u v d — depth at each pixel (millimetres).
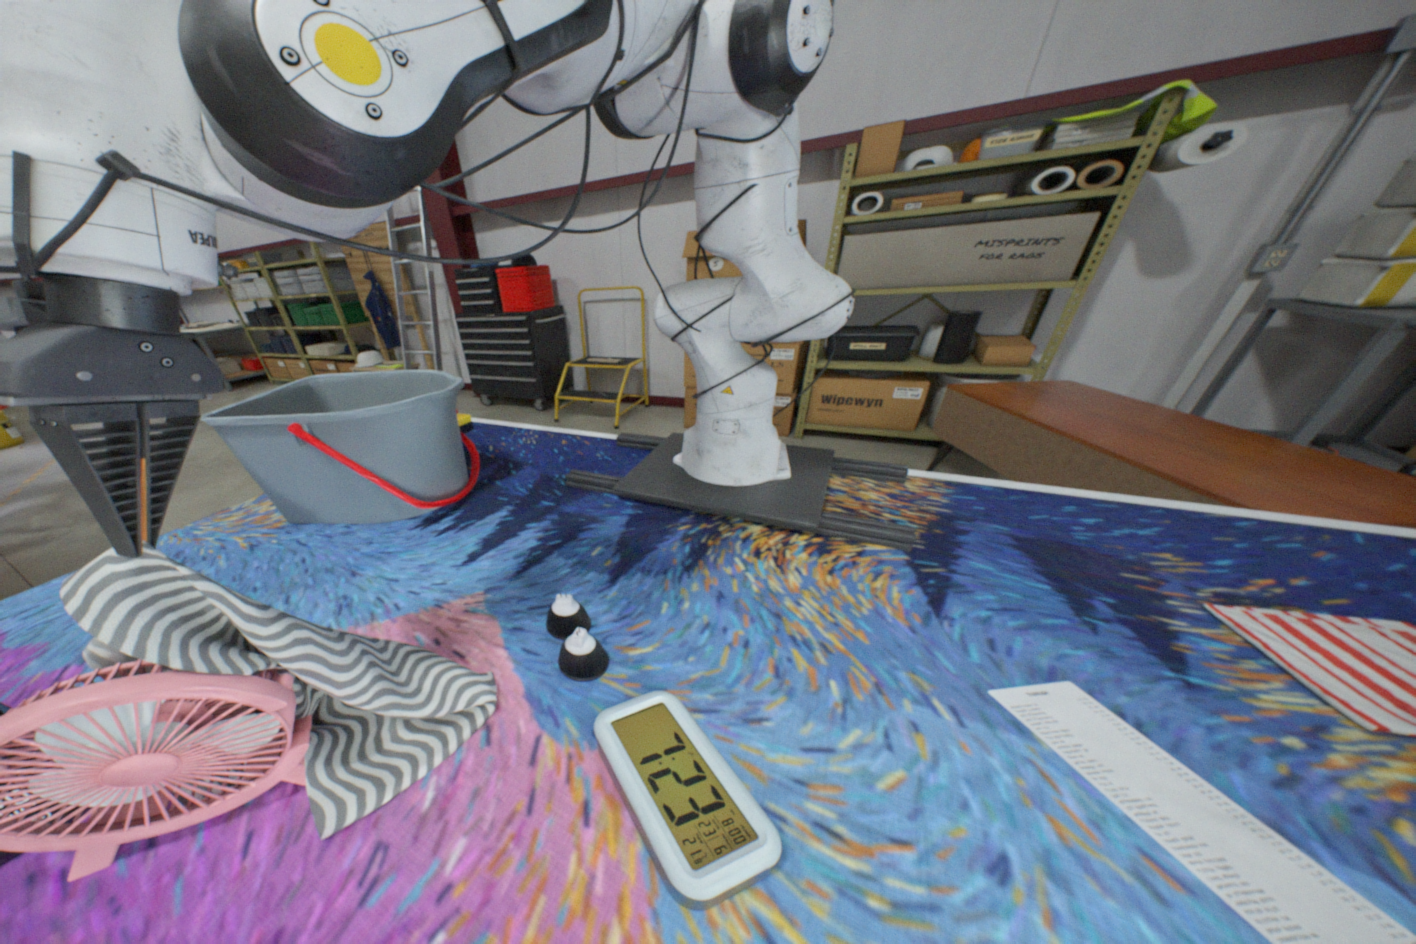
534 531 700
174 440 281
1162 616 456
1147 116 1609
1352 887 266
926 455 2346
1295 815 299
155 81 208
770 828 286
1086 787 323
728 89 386
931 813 317
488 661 473
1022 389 1851
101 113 200
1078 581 509
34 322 242
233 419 651
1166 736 351
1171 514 609
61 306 223
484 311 3426
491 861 312
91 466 239
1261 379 1989
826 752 360
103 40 193
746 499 679
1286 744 339
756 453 704
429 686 411
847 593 521
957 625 466
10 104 191
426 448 728
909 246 2005
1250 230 1802
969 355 2317
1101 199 1860
